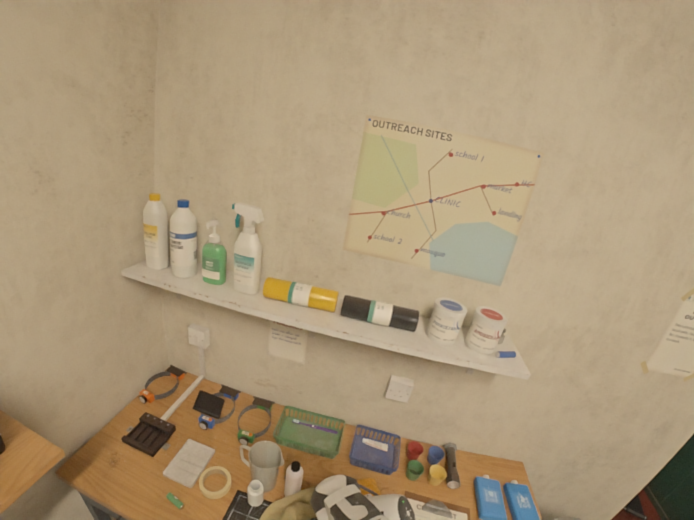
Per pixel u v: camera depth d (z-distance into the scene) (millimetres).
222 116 872
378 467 939
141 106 852
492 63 670
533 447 1028
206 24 783
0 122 496
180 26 799
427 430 1104
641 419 888
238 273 892
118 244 905
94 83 677
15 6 452
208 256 898
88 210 767
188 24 792
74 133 666
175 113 900
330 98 791
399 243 886
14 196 561
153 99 891
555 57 628
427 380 1025
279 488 864
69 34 573
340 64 754
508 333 902
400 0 665
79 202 732
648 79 587
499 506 840
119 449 864
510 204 777
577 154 692
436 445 1099
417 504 862
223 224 996
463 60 684
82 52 618
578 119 663
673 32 536
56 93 591
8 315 593
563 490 1073
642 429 900
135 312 1043
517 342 904
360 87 764
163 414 1037
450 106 731
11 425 518
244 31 771
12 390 619
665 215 677
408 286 926
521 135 713
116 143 803
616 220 717
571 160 700
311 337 1068
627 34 567
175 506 747
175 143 936
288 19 737
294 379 1155
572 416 947
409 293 933
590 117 654
